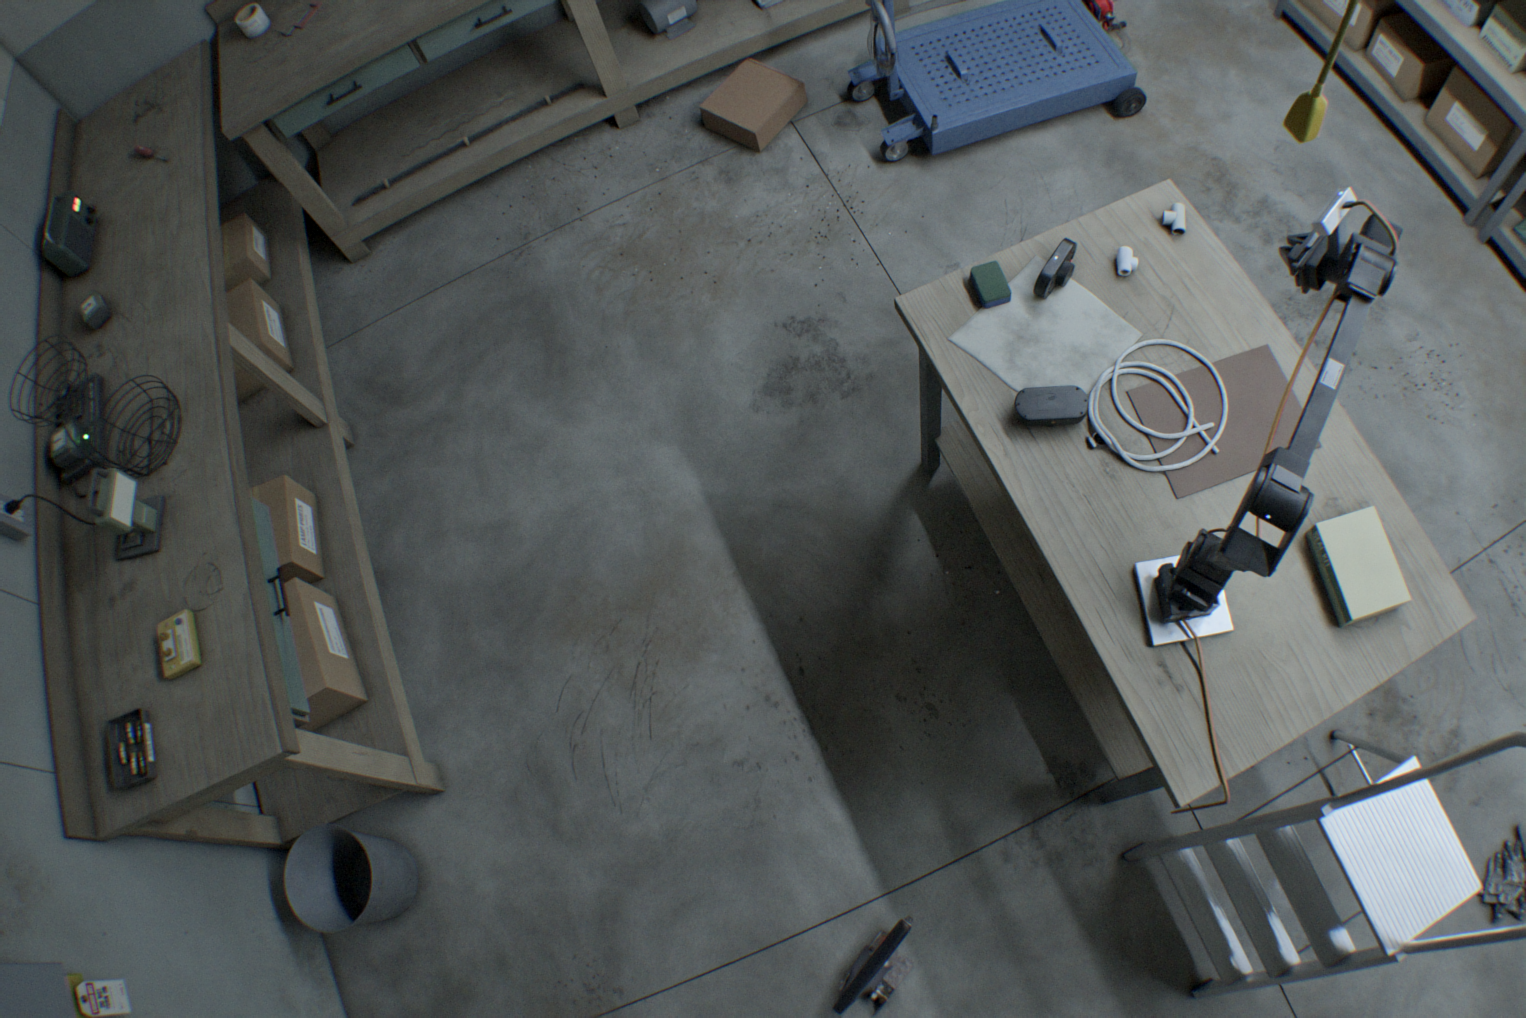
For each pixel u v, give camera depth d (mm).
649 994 2354
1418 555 1674
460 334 3232
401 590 2894
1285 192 3010
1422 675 2368
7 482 1986
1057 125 3230
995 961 2277
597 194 3381
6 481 1983
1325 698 1607
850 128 3339
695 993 2342
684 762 2583
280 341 3046
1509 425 2590
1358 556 1635
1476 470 2556
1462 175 2815
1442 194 2931
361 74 2727
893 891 2385
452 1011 2389
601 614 2776
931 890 2369
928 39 3230
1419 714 2330
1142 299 1963
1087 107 3247
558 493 2944
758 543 2794
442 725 2711
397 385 3191
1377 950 1559
